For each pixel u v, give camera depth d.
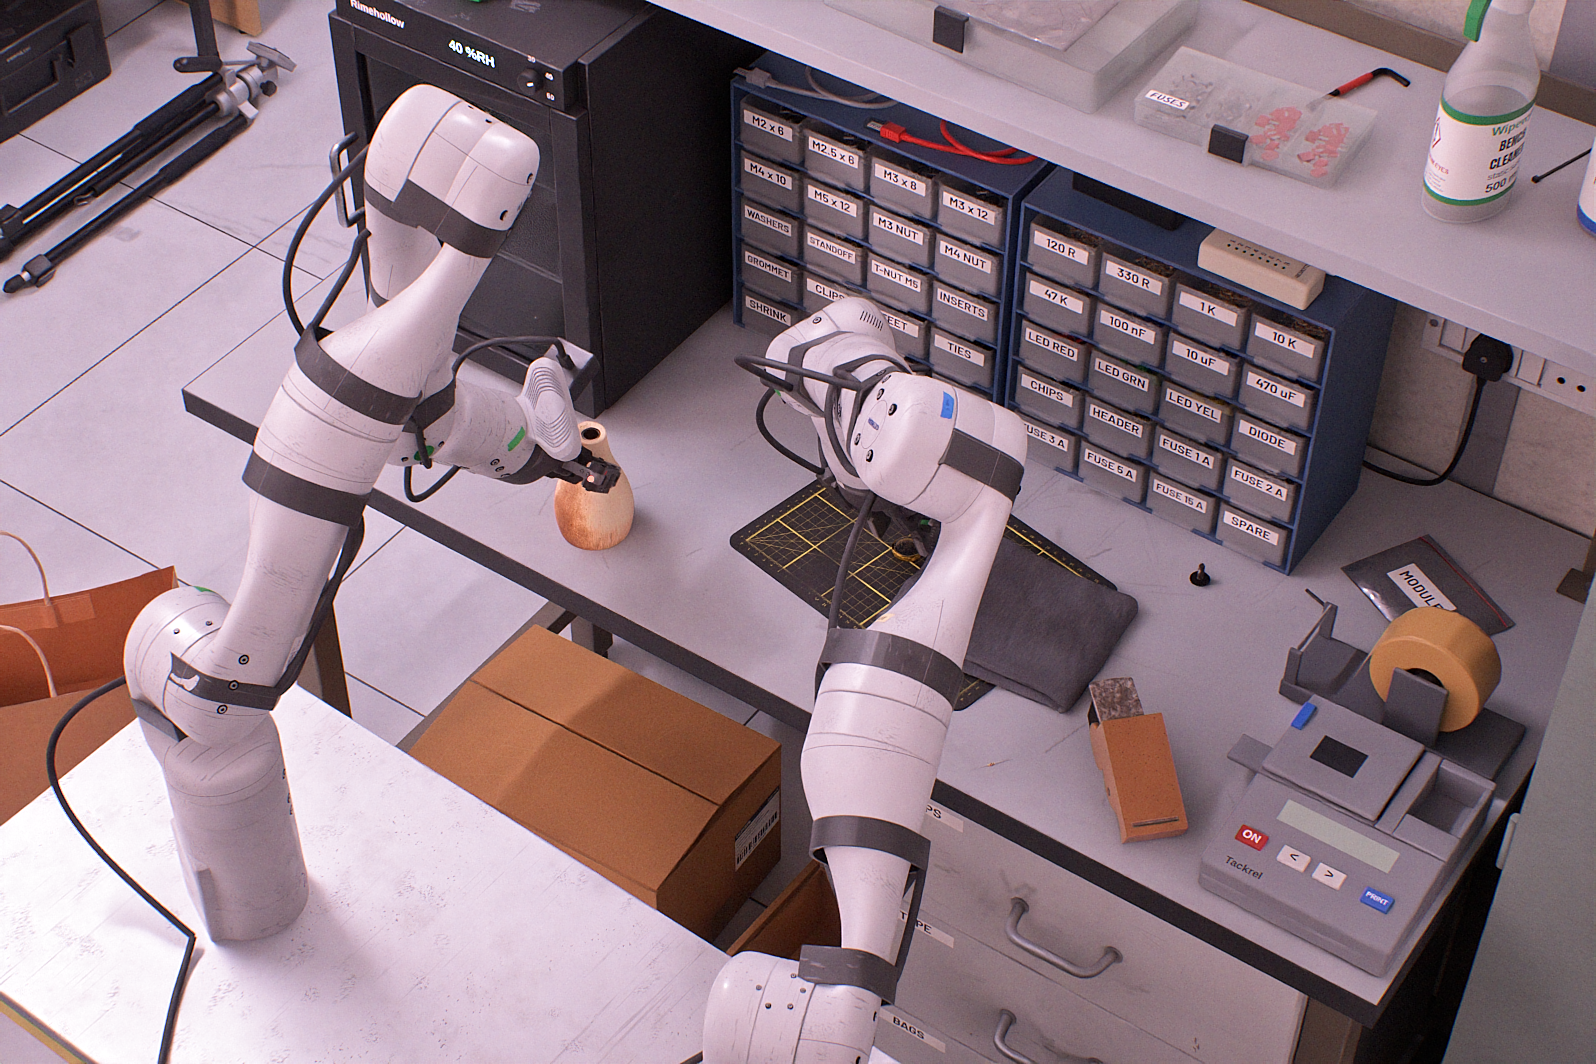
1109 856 2.235
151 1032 2.098
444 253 1.865
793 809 3.364
